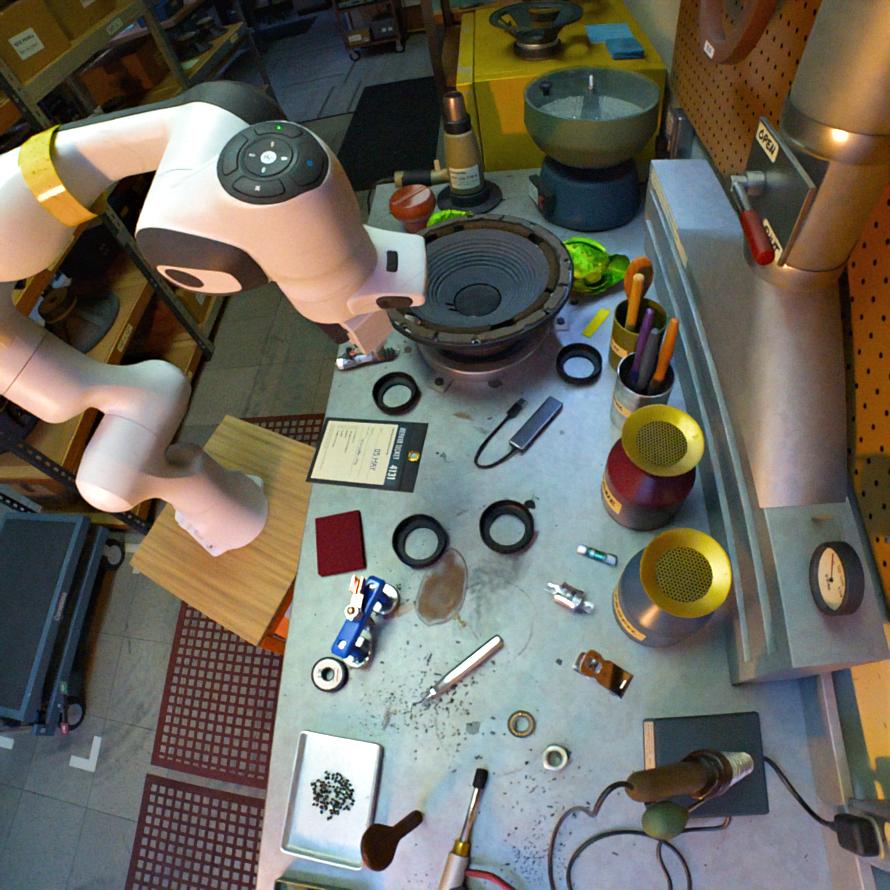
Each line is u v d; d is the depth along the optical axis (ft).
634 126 2.585
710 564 1.658
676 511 2.127
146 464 2.305
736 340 1.697
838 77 0.940
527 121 2.861
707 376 2.063
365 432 2.751
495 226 2.773
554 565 2.236
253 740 4.697
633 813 1.673
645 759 1.714
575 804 1.730
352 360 2.940
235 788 4.470
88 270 6.387
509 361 2.733
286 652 2.225
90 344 5.567
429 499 2.500
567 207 3.185
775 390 1.502
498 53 3.510
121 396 2.230
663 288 2.649
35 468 4.801
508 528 2.360
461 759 1.889
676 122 2.942
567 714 1.913
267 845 1.798
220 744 4.710
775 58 1.720
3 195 1.160
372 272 1.402
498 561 2.289
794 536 1.480
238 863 4.088
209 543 3.255
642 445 1.928
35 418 5.110
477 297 2.743
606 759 1.796
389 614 2.246
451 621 2.187
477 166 3.349
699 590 1.621
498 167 3.902
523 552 2.290
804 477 1.511
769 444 1.524
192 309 7.135
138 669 5.254
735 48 1.608
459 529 2.397
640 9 3.708
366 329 1.655
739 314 1.652
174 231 1.090
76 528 5.154
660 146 3.149
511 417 2.656
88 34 4.784
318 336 7.371
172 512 3.458
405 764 1.910
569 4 3.205
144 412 2.308
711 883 1.495
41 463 4.462
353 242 1.213
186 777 4.574
